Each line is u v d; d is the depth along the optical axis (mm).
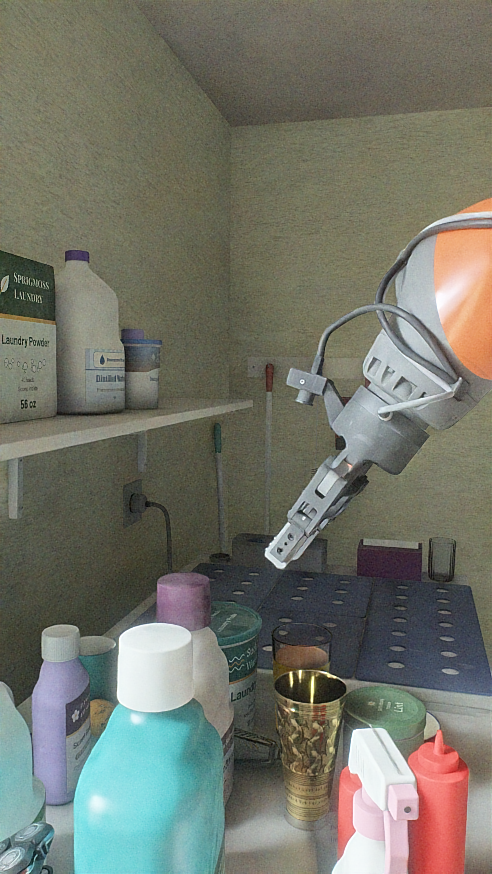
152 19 1812
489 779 877
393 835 431
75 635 826
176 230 2078
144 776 512
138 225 1802
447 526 2560
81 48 1474
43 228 1354
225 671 791
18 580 1314
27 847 510
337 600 1547
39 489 1375
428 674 1169
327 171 2541
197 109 2225
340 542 2666
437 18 1789
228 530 2775
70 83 1435
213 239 2445
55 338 1135
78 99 1470
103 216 1604
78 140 1476
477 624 1402
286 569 1774
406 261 613
